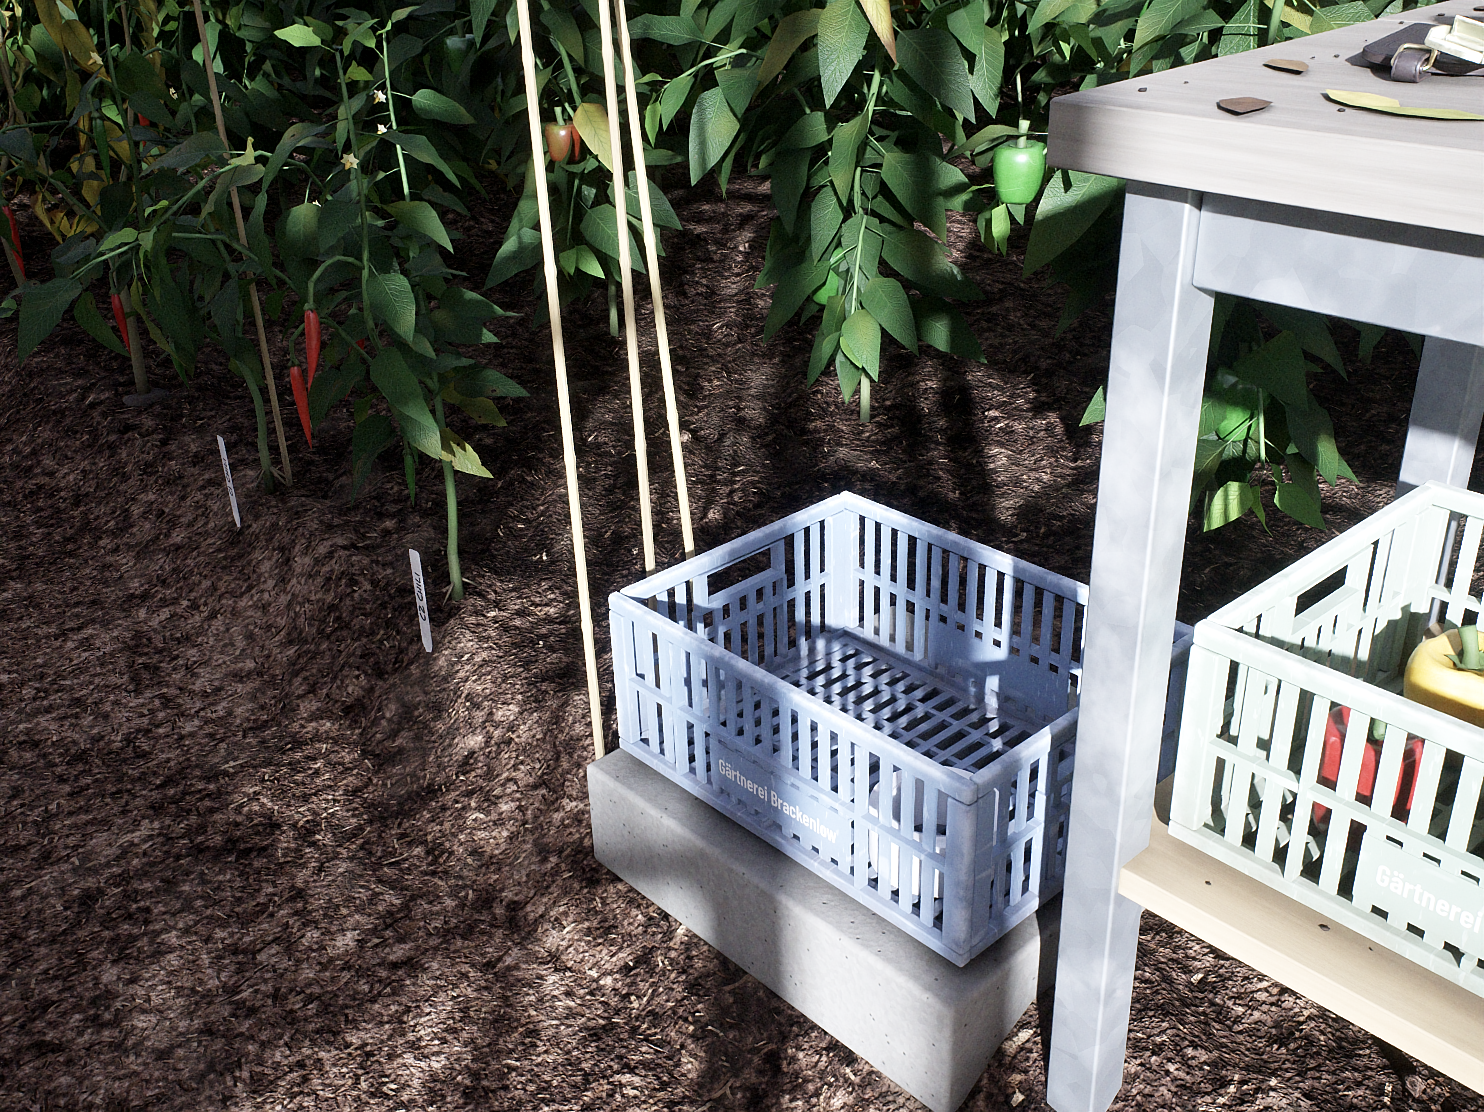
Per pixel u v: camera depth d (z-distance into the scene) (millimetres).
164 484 2136
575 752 1464
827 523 1423
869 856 1170
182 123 3060
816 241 1908
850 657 1476
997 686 1353
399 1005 1268
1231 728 951
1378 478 1955
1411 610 1092
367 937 1344
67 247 1744
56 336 2665
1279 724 872
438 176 2863
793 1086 1159
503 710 1542
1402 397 2216
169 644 1838
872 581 1434
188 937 1355
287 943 1341
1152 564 844
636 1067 1198
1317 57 835
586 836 1401
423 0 2588
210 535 2012
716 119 1924
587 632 1374
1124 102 735
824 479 2002
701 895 1245
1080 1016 1014
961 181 1954
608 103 1182
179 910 1386
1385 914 880
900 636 1430
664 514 1927
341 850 1460
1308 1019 1094
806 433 2213
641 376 2439
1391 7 1967
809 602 1694
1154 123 714
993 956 1089
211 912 1386
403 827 1491
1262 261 739
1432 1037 814
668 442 2198
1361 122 670
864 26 1690
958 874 1029
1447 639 1003
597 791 1322
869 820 1091
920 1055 1084
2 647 1846
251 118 3079
